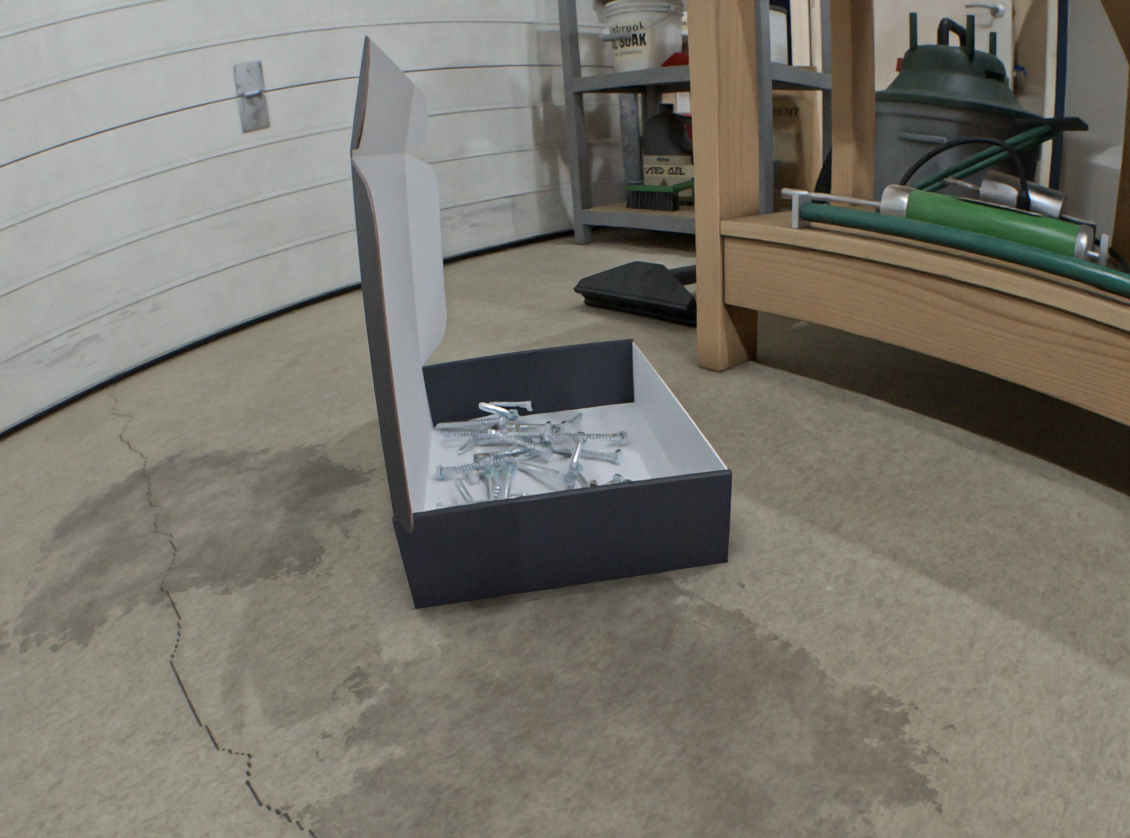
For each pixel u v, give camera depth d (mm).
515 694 421
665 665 433
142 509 675
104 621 507
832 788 345
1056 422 711
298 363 1053
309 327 1263
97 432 937
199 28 936
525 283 1360
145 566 575
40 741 390
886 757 357
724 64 620
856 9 729
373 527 594
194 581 547
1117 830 288
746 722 389
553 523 472
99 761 377
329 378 959
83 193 949
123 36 837
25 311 966
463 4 1300
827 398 767
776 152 1563
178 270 1179
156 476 746
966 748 354
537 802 355
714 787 354
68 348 1068
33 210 888
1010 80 1807
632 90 1632
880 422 710
